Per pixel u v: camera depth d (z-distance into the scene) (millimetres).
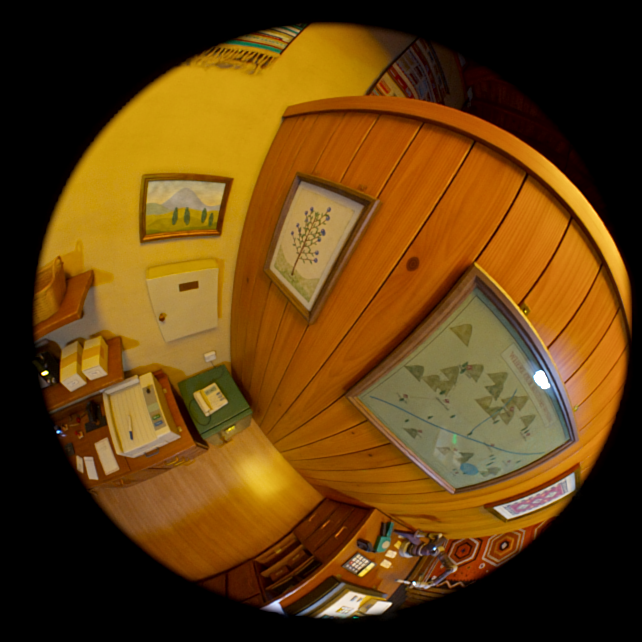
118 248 249
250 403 1304
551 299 127
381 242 311
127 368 495
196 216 440
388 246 305
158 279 413
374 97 161
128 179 138
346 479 681
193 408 841
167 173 236
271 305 616
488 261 197
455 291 233
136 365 549
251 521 683
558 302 117
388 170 248
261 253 586
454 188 191
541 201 89
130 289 374
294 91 234
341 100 202
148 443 368
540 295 143
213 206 464
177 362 828
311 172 356
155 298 441
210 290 647
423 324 283
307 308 481
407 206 256
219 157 334
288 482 1142
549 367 129
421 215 247
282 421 915
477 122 85
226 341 1105
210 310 718
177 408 689
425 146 183
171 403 683
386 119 192
